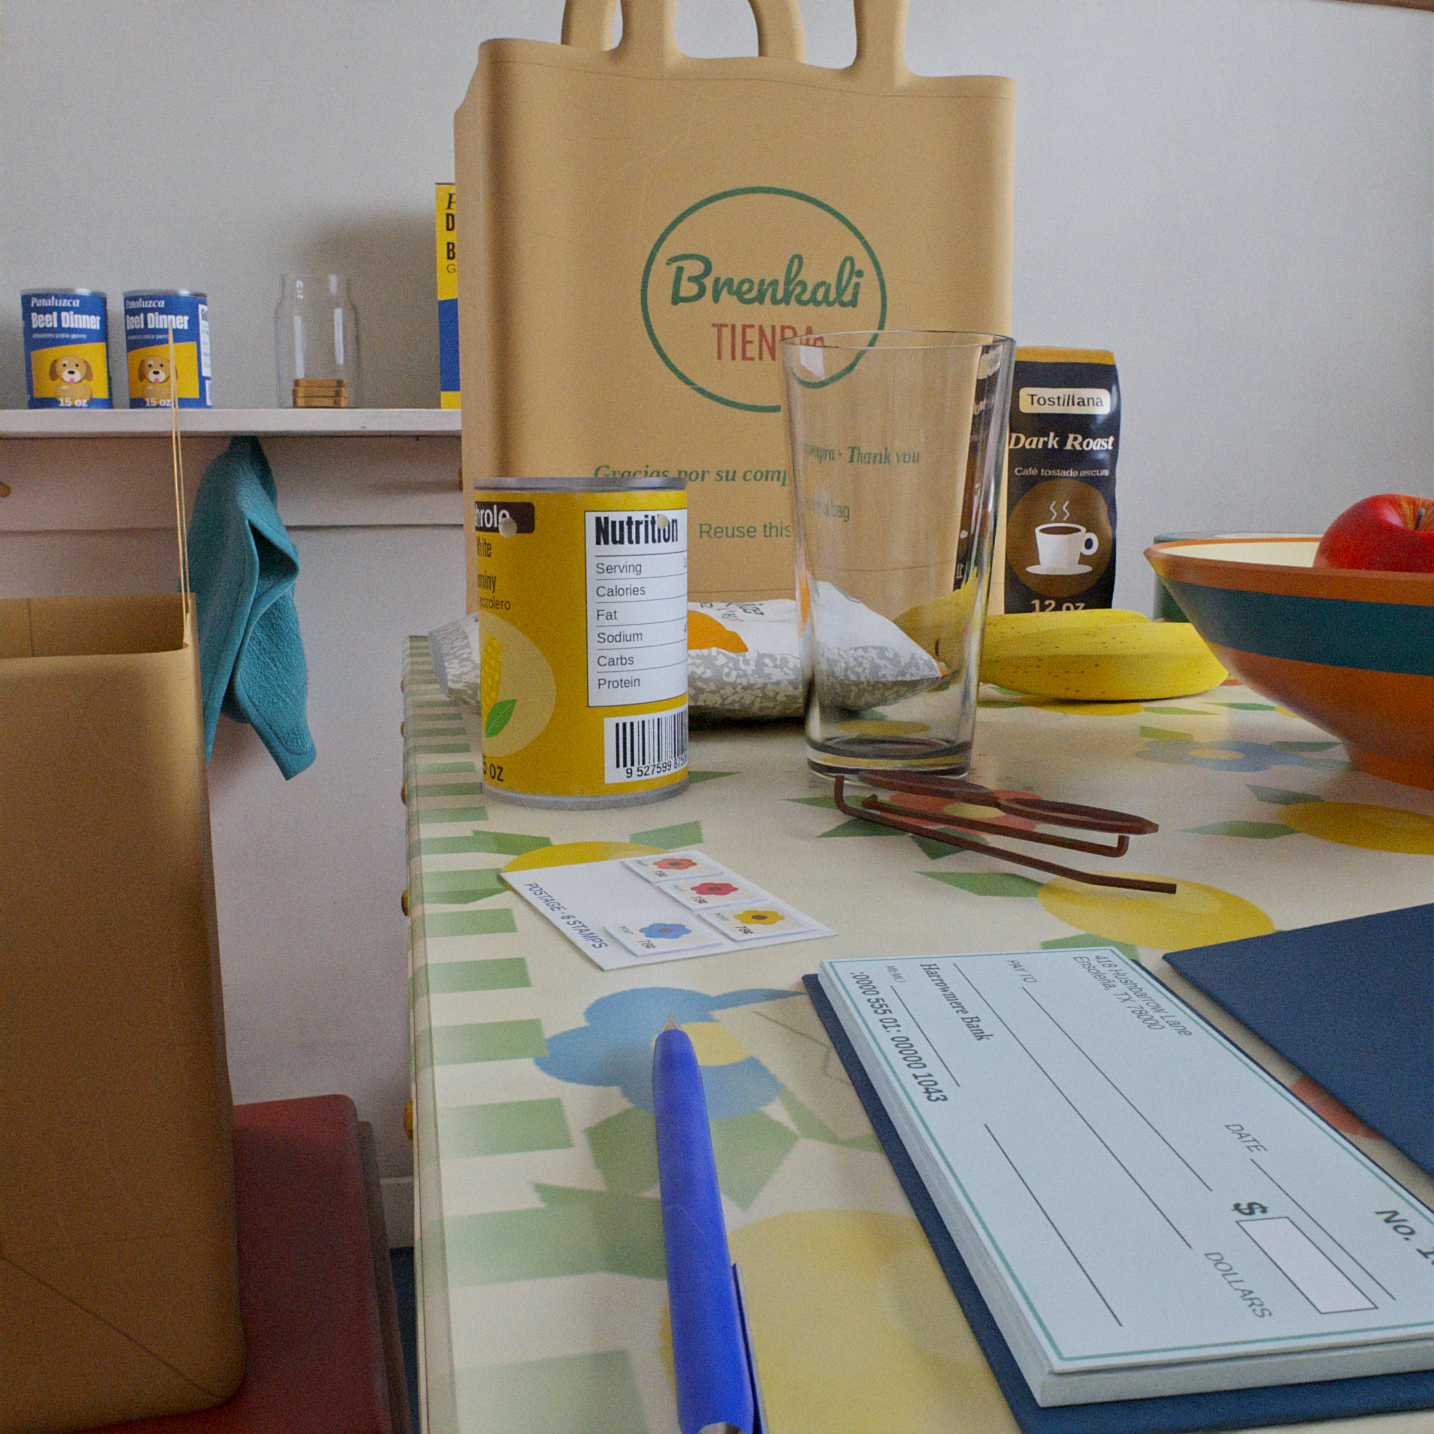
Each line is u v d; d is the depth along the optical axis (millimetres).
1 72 1326
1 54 1323
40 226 1357
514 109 718
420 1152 246
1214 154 1600
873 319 790
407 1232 1601
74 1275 582
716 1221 206
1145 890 390
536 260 734
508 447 747
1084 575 1007
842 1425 172
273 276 1411
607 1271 206
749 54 1473
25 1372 580
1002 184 794
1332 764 563
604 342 753
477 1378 181
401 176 1421
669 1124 236
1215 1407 171
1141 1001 291
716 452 778
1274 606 479
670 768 506
